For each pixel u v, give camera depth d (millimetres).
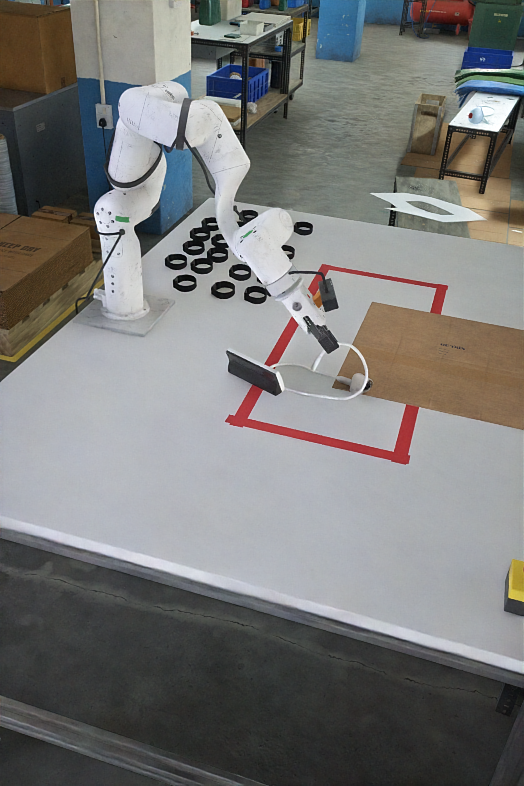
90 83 4278
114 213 1724
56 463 1428
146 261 2205
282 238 1524
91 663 2108
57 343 1793
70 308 3824
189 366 1738
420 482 1434
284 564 1243
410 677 2122
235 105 6348
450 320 1984
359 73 9090
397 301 2069
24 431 1505
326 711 2021
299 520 1331
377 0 12320
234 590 1224
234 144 1516
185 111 1448
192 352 1790
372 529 1322
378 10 12393
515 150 6632
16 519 1300
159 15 4044
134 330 1842
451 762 1923
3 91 4387
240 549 1266
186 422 1556
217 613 2271
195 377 1700
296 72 8962
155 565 1251
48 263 3547
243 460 1462
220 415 1583
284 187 5537
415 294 2111
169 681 2072
